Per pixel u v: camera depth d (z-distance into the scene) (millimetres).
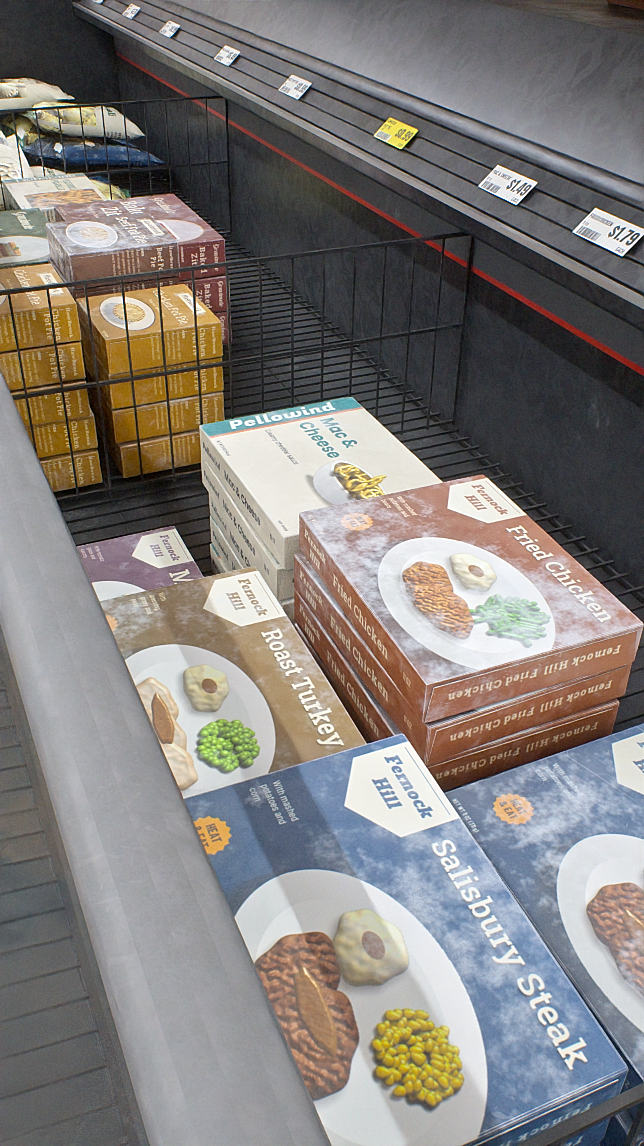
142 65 2342
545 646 642
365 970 452
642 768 654
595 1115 356
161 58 1891
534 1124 408
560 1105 409
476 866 501
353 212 1505
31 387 1120
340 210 1545
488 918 476
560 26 1082
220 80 1622
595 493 1109
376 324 1519
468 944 464
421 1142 392
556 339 1112
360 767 554
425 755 646
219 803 531
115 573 944
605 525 1106
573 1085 412
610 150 961
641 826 614
